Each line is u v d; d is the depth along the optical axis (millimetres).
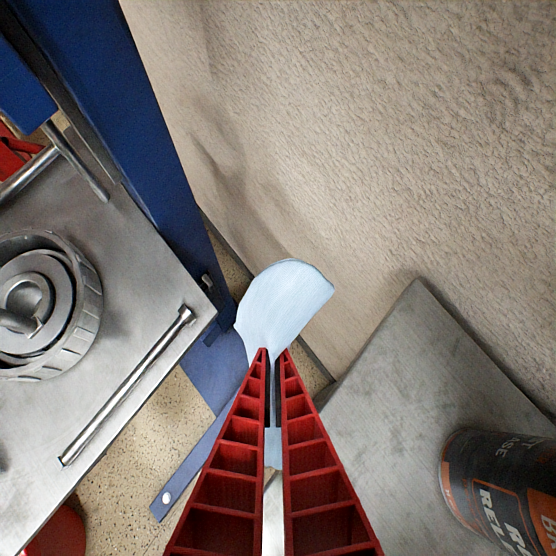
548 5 189
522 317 319
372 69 287
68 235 567
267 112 465
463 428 357
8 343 490
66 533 1055
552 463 229
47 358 471
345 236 493
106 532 1152
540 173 234
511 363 370
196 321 540
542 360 334
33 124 315
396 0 240
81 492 1175
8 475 498
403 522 340
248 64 434
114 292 549
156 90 828
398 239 396
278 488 345
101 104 363
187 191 567
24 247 529
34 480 496
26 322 438
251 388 140
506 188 256
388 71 276
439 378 367
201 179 995
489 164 255
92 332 522
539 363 339
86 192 583
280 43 362
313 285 154
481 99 233
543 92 208
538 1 191
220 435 115
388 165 338
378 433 356
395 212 371
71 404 515
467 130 253
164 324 539
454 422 358
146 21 625
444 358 371
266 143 522
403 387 365
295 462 112
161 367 526
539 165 231
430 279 393
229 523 93
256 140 544
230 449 112
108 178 588
